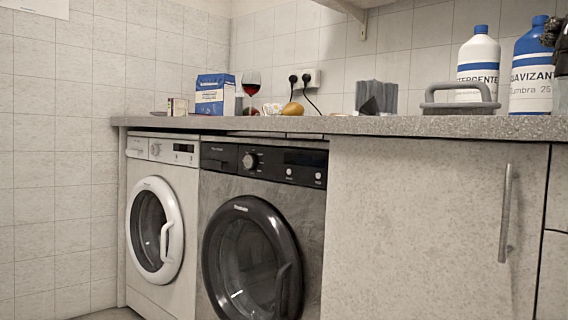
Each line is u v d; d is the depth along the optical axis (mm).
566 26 832
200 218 1441
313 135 1840
